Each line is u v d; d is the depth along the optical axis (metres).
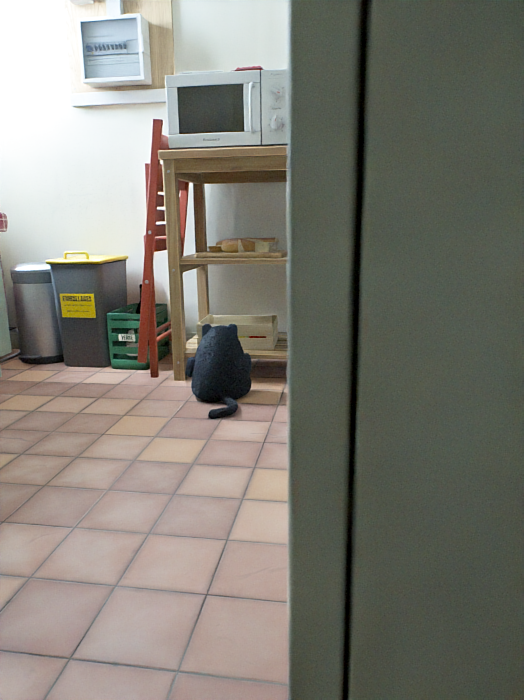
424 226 0.137
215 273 2.454
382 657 0.169
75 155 2.427
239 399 1.884
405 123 0.132
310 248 0.145
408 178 0.135
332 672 0.176
